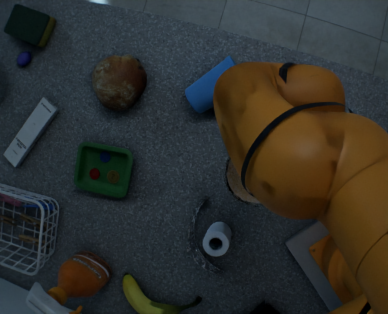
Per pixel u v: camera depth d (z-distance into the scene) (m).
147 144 0.744
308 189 0.265
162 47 0.728
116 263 0.768
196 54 0.721
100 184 0.755
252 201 0.618
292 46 1.574
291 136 0.271
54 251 0.785
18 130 0.778
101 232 0.768
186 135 0.733
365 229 0.233
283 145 0.271
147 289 0.764
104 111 0.751
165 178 0.744
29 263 0.796
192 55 0.722
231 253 0.737
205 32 0.716
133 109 0.743
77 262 0.701
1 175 0.791
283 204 0.276
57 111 0.756
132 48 0.736
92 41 0.745
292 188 0.267
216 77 0.662
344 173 0.262
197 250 0.736
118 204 0.759
